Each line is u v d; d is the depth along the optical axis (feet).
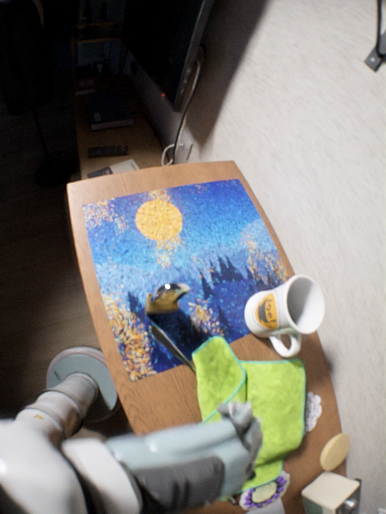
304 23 0.648
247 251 1.405
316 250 1.268
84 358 2.752
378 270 0.843
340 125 0.836
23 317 3.150
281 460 0.833
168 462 0.185
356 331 1.013
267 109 1.282
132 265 1.209
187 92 2.171
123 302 1.119
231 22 1.119
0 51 1.240
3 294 3.192
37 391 2.698
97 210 1.297
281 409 0.823
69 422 1.264
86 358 2.759
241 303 1.253
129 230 1.289
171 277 1.229
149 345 1.058
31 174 4.284
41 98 2.424
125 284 1.159
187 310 1.173
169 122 2.868
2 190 3.964
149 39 1.858
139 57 2.320
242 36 1.121
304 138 1.103
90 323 3.418
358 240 0.947
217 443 0.220
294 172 1.276
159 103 2.995
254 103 1.369
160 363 1.030
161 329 1.104
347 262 1.046
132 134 3.099
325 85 0.797
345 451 0.652
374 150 0.704
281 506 0.650
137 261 1.225
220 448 0.218
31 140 4.691
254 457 0.247
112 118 2.970
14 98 1.958
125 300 1.125
